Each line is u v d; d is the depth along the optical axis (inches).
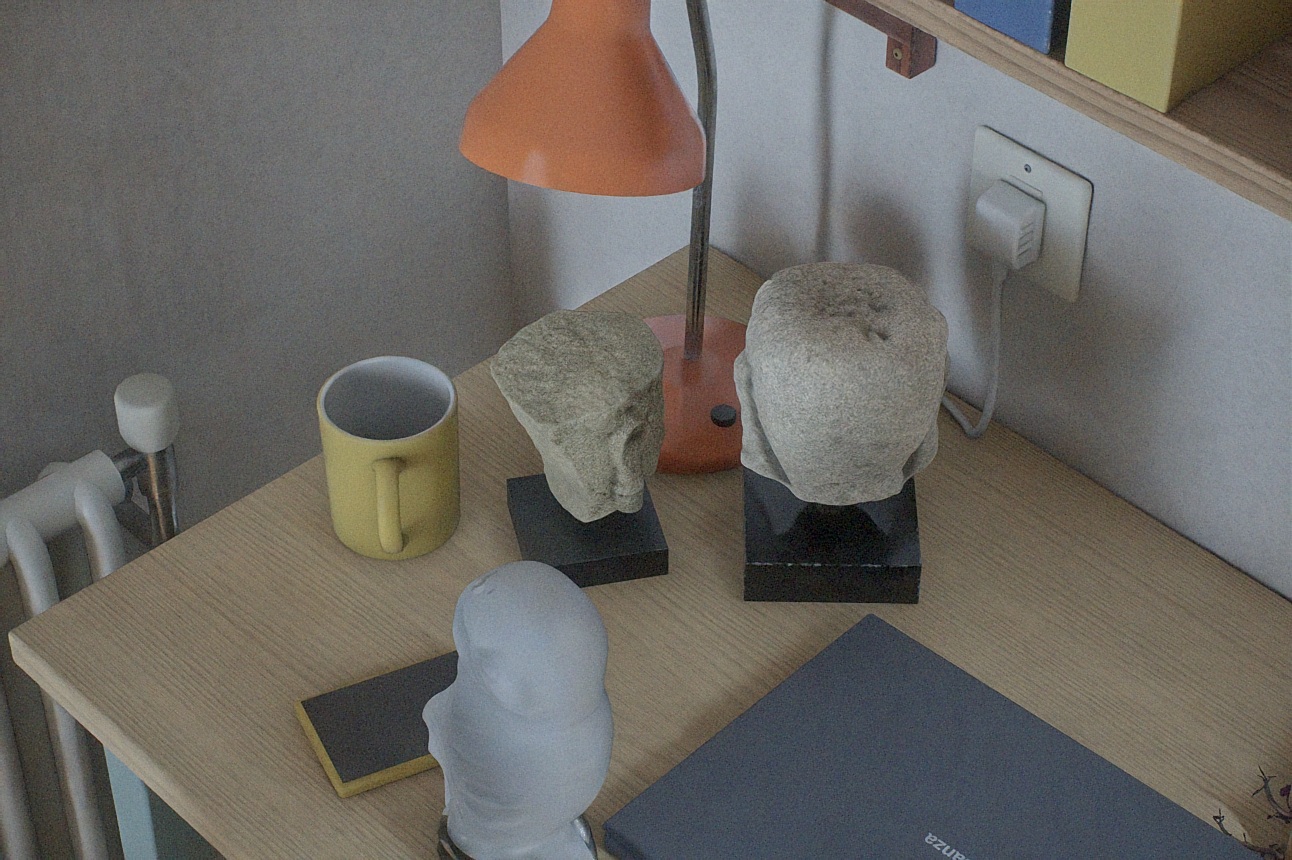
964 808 54.79
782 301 57.44
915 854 53.86
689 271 64.07
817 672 57.74
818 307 57.42
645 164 52.21
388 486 58.89
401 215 74.68
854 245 66.71
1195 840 54.14
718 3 66.36
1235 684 58.69
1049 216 60.53
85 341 68.52
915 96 62.52
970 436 64.49
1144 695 58.44
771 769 55.60
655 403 58.65
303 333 74.18
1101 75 46.62
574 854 52.66
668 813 54.69
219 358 72.30
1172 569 61.48
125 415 66.46
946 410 65.80
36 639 59.77
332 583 61.14
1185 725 57.76
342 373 61.12
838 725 56.55
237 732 57.62
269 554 61.88
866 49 63.05
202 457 73.71
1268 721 57.85
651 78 52.74
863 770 55.58
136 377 67.04
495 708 49.06
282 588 61.01
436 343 78.43
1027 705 58.21
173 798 56.84
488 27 73.50
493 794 50.39
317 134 70.83
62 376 68.55
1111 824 54.46
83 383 69.19
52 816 72.95
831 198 66.54
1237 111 46.11
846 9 58.13
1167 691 58.53
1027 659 59.28
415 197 74.73
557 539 61.03
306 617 60.30
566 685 48.14
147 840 62.94
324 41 69.38
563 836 52.75
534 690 48.03
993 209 60.37
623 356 58.64
